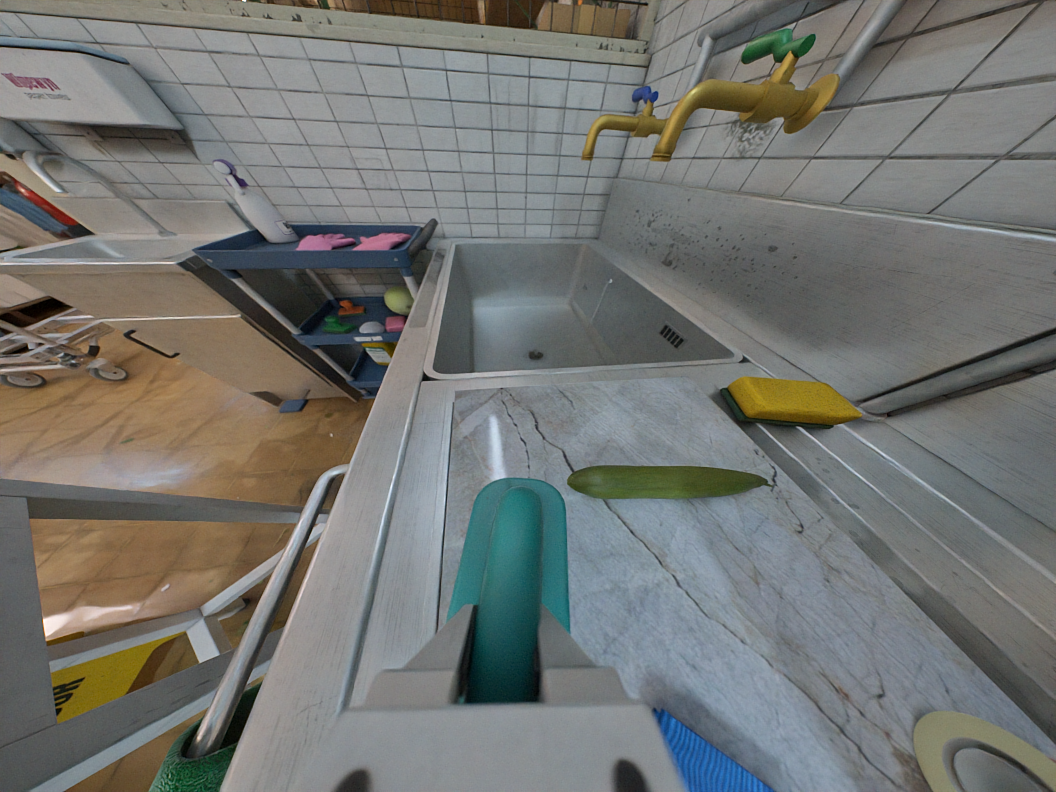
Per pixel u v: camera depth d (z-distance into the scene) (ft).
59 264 1.818
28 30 1.528
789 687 0.432
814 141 1.052
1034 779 0.324
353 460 0.739
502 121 2.094
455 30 1.745
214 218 2.427
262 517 1.755
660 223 1.911
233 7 1.584
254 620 0.562
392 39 1.691
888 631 0.489
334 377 3.662
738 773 0.346
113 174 2.114
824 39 0.987
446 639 0.267
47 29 1.532
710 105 0.916
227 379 3.232
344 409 4.111
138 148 2.001
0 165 2.015
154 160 2.069
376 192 2.422
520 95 1.979
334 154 2.157
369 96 1.899
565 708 0.171
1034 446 0.657
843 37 0.938
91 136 1.907
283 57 1.709
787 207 1.116
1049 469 0.642
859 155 0.935
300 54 1.707
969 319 0.724
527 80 1.916
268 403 3.897
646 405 0.930
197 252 1.772
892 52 0.836
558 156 2.336
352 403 4.215
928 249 0.777
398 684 0.212
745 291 1.344
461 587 0.425
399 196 2.470
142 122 1.692
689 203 1.628
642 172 2.143
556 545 0.475
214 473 3.236
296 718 0.399
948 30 0.737
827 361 1.046
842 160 0.979
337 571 0.541
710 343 1.367
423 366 1.089
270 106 1.889
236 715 0.543
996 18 0.669
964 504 0.693
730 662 0.452
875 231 0.876
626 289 2.122
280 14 1.622
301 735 0.388
